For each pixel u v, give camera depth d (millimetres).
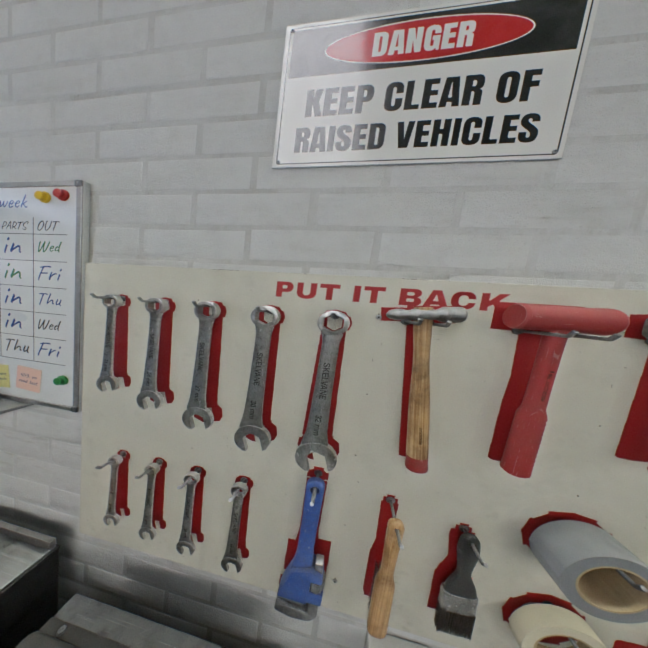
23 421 543
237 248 409
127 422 448
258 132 385
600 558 266
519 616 326
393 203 356
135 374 435
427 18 324
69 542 550
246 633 477
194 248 424
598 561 266
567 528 302
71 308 470
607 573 297
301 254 389
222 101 392
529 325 265
